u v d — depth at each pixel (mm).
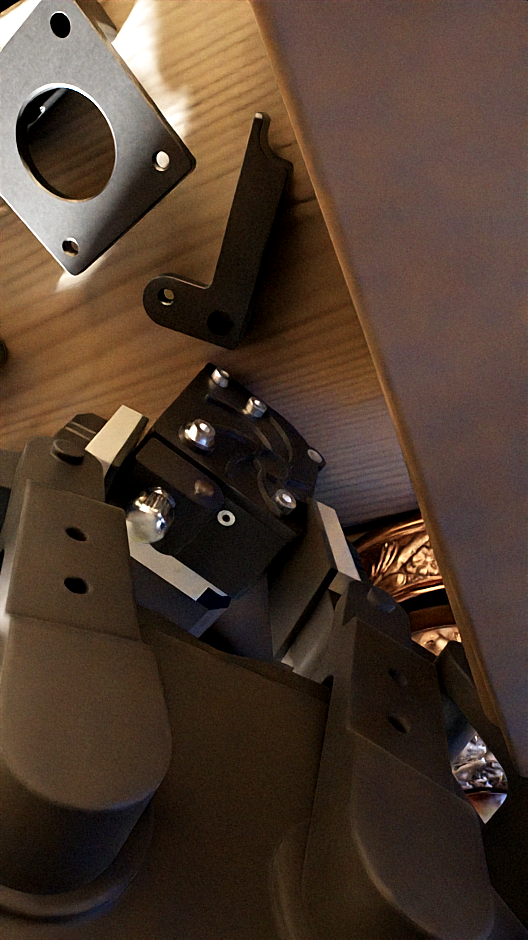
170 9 128
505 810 80
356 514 176
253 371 162
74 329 167
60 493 69
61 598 52
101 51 119
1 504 84
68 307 164
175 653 63
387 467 167
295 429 165
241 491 126
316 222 142
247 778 53
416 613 145
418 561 159
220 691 61
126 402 174
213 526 131
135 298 159
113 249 154
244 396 160
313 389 161
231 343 147
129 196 133
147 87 136
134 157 128
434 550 61
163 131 125
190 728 54
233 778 52
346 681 65
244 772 53
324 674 79
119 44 133
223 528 131
